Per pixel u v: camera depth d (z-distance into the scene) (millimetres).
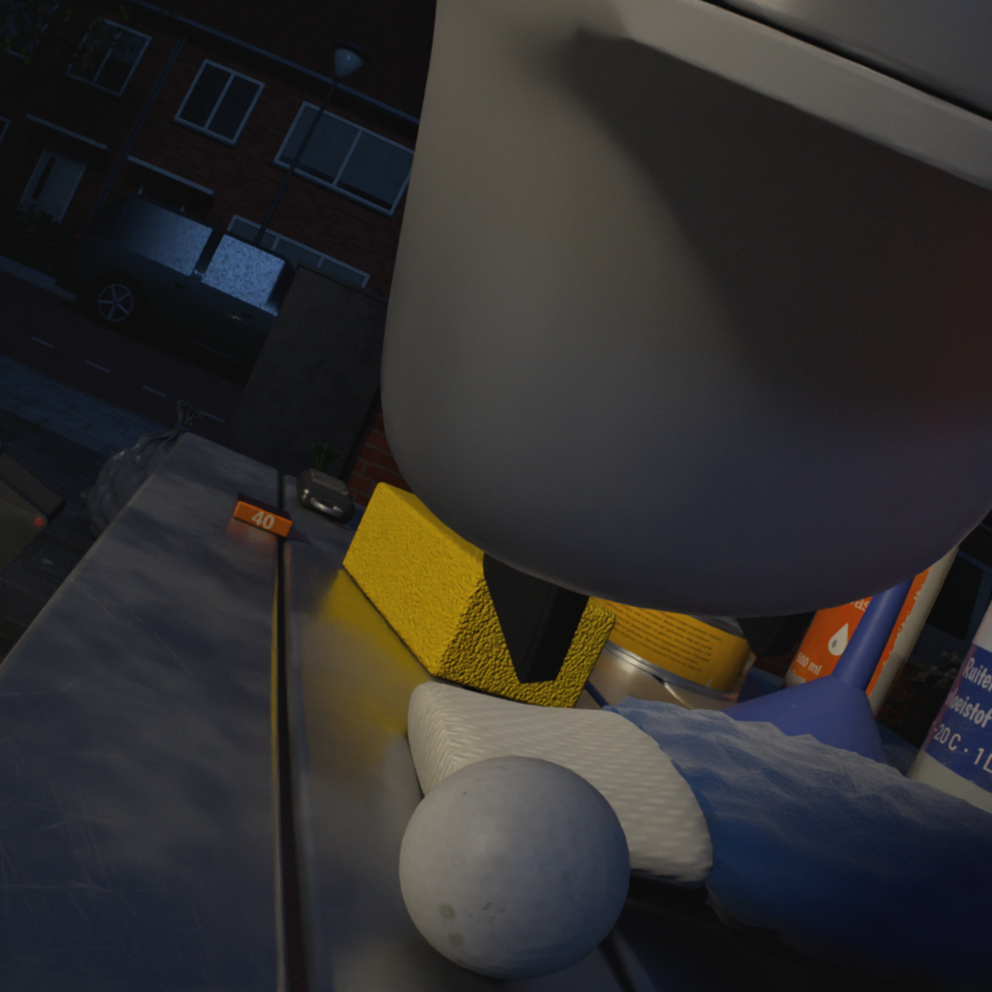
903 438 75
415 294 81
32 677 203
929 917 210
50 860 143
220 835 180
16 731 177
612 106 59
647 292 67
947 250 62
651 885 251
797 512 79
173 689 238
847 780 268
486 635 361
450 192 72
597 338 71
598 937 164
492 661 365
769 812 236
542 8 55
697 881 224
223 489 518
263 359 3610
